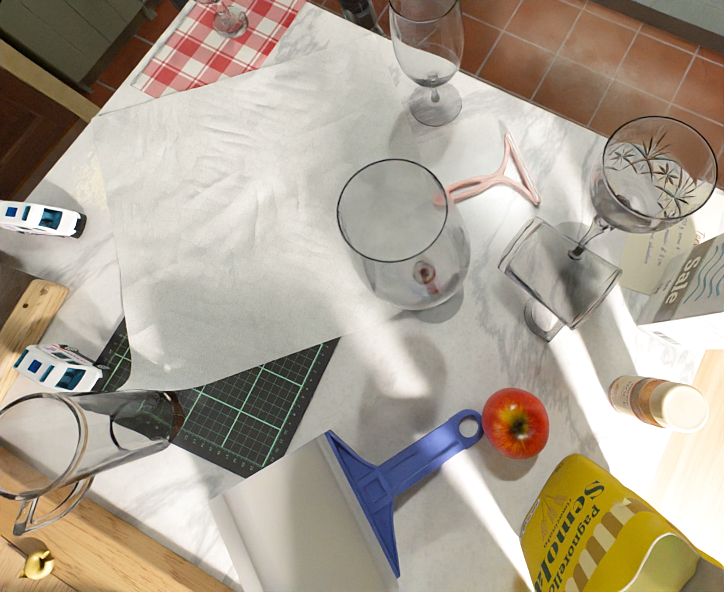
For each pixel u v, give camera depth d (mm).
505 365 382
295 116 441
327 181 424
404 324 392
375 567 293
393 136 434
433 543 351
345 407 377
